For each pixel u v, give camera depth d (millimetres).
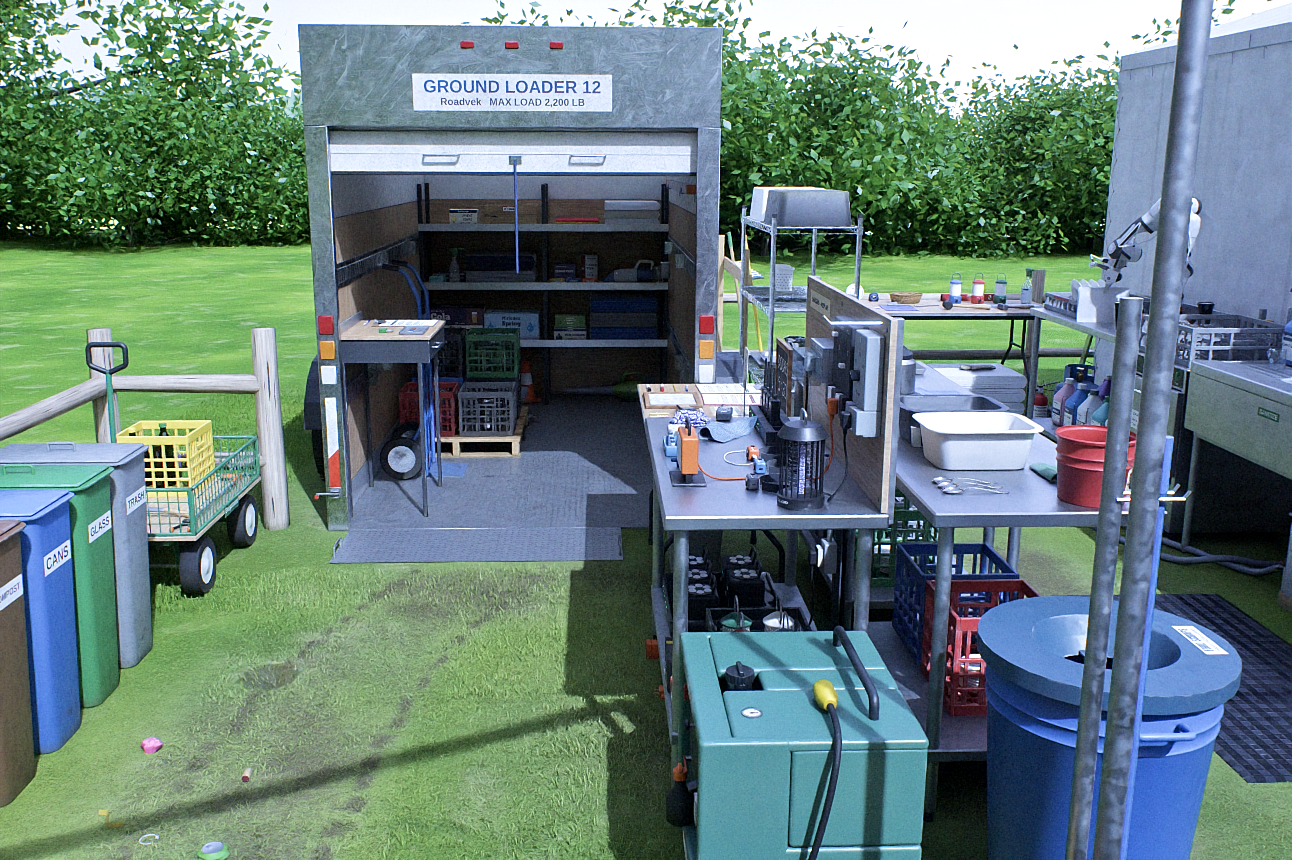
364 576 5019
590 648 4281
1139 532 1745
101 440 5511
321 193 5267
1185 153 1617
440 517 5824
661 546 4253
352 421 5974
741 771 2470
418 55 5149
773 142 19556
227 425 7873
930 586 3483
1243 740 3600
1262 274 5957
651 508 5404
